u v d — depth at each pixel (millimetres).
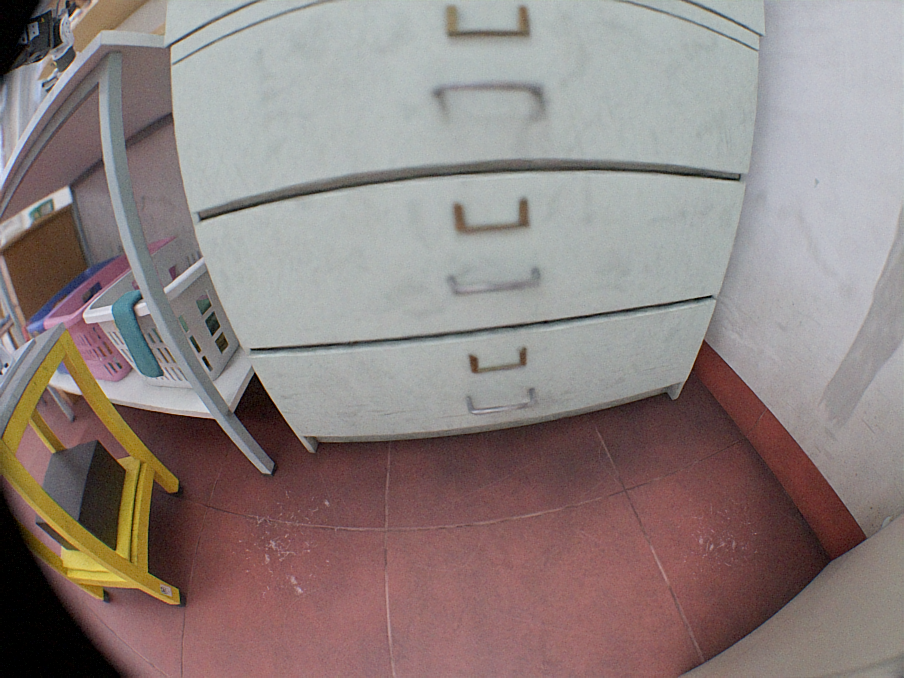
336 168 302
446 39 263
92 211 432
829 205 348
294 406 447
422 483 520
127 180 183
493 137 326
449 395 496
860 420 284
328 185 329
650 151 368
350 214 331
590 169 816
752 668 96
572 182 370
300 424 470
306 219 319
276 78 233
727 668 128
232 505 374
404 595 322
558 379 529
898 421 208
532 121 326
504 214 373
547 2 258
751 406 556
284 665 139
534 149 342
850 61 219
